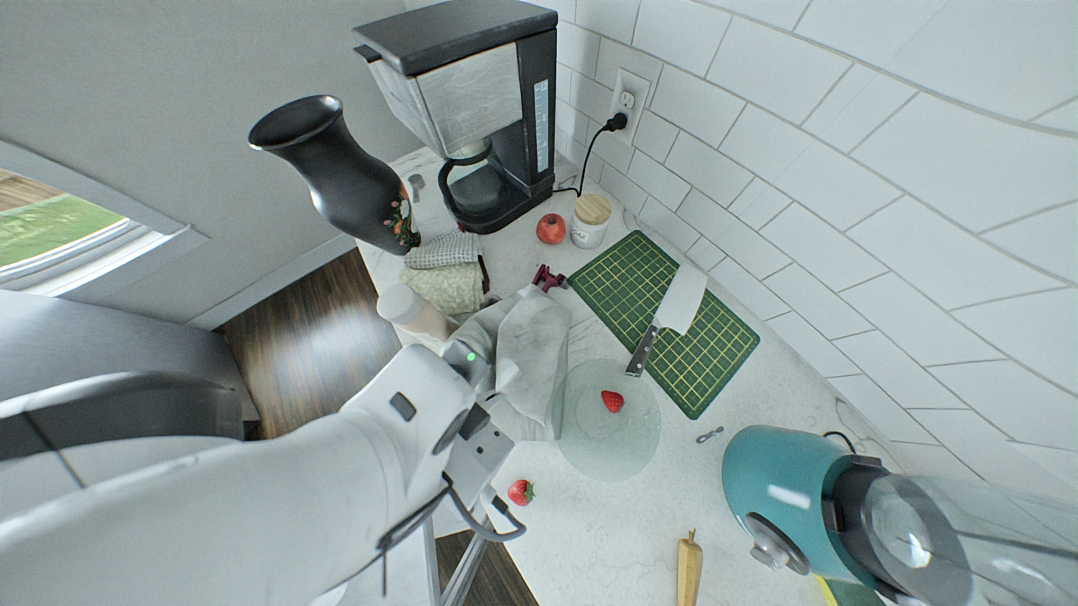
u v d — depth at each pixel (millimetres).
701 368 420
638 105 417
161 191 877
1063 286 168
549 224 513
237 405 146
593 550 311
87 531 51
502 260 533
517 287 502
